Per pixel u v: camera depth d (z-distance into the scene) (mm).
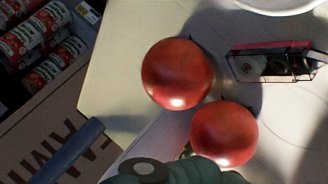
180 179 127
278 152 346
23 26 998
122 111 476
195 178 130
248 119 313
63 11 1052
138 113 455
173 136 351
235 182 142
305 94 283
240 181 143
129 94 439
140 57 378
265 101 313
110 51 404
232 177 145
